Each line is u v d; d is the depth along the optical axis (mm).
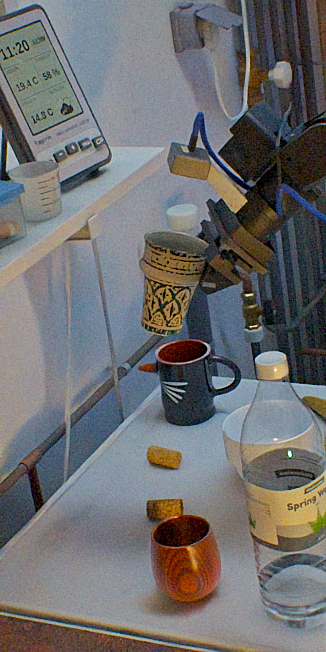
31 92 1512
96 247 1991
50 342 2006
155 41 2230
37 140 1505
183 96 2329
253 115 1548
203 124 1564
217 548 1605
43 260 1976
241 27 2422
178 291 1602
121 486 1875
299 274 2746
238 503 1795
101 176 1568
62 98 1542
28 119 1501
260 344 2684
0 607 1666
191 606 1607
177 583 1584
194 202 2391
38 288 1969
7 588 1693
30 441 1976
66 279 1927
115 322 2172
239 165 1574
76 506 1845
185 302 1618
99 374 2138
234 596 1613
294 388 2063
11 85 1494
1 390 1902
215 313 2495
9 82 1493
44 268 1979
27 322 1949
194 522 1630
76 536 1778
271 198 1569
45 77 1530
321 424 1953
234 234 1564
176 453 1892
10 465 1934
